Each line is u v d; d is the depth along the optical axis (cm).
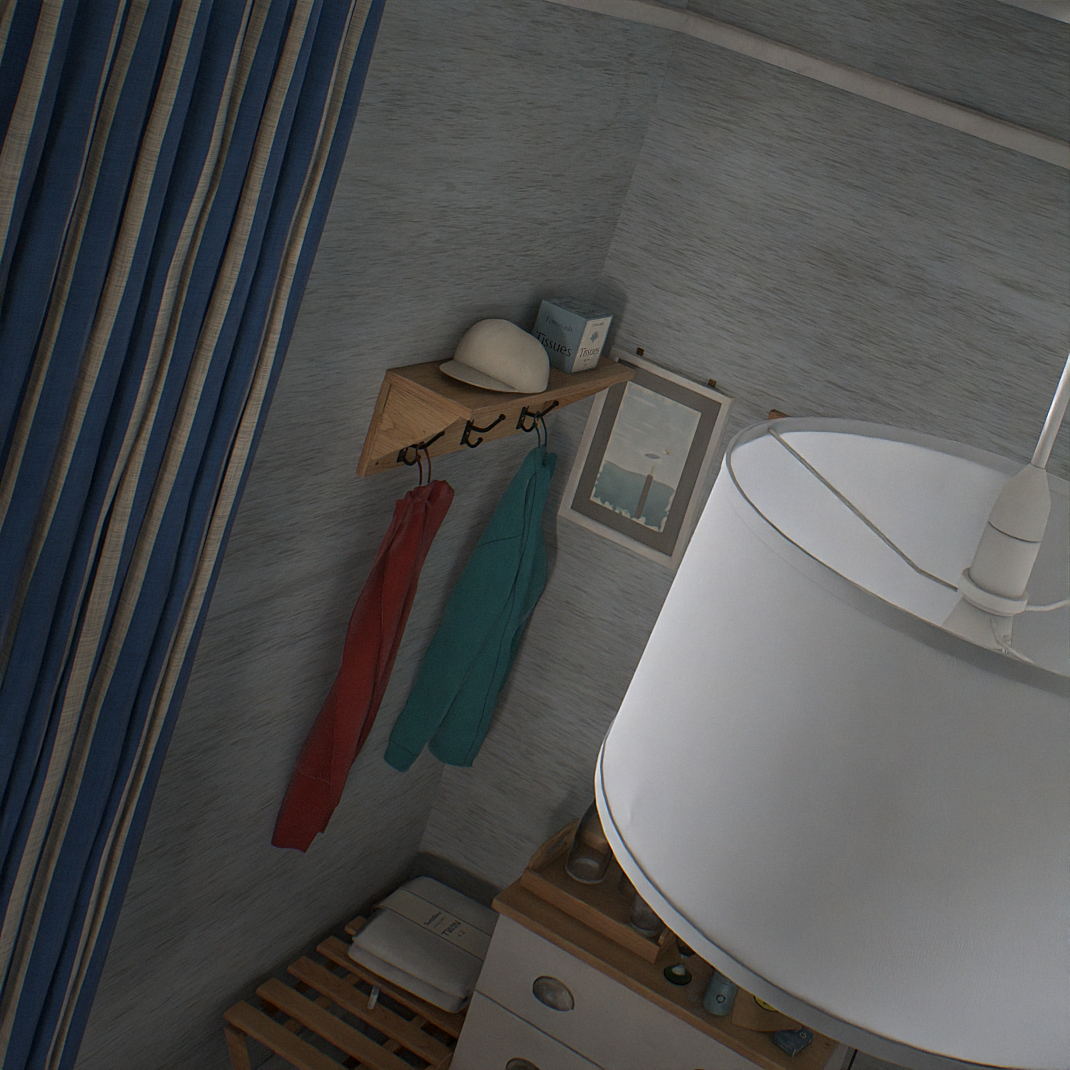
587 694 337.5
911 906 72.7
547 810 340.8
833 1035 72.9
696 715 79.6
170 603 211.3
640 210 333.3
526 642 342.6
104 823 215.1
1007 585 89.0
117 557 198.0
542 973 291.8
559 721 339.8
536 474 316.6
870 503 108.1
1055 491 108.3
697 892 76.7
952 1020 72.8
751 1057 275.7
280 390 244.8
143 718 213.9
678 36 330.3
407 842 345.3
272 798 285.4
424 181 261.7
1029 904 72.9
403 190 256.9
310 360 249.4
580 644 338.1
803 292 320.6
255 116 193.1
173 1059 285.0
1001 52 306.4
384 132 246.6
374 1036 353.6
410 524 279.0
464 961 314.7
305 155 204.3
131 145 175.8
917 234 312.2
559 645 339.8
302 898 309.3
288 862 299.1
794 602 76.6
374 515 284.1
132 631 205.7
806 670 75.4
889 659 73.5
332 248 244.5
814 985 73.4
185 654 218.4
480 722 321.4
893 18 314.0
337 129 209.4
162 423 196.7
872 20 315.6
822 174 319.2
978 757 72.3
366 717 283.4
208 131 186.1
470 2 256.0
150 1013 272.5
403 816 338.9
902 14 313.4
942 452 108.2
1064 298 302.1
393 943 313.9
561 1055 290.4
